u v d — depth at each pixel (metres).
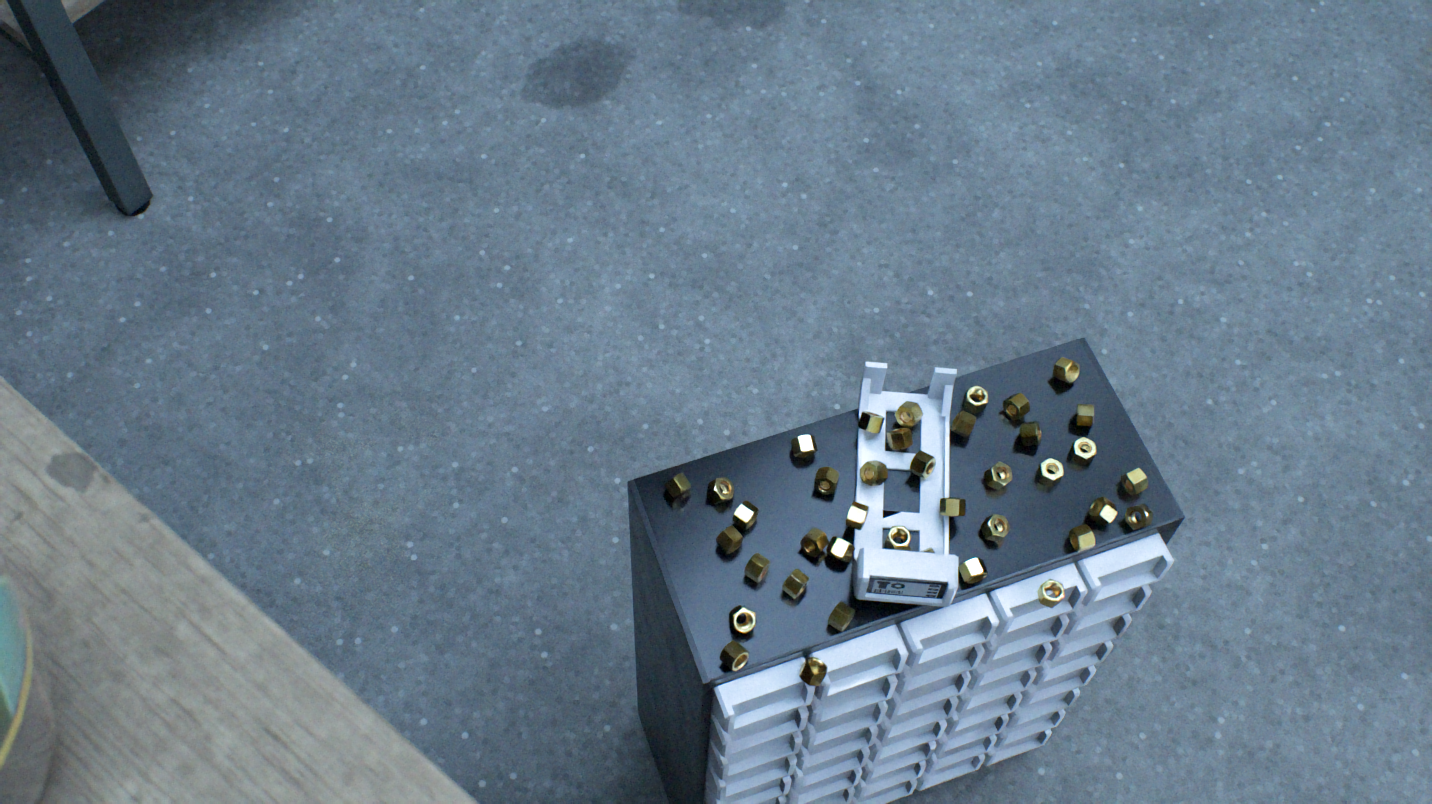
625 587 1.369
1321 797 1.296
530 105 1.634
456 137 1.610
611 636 1.347
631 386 1.470
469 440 1.436
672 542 0.912
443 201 1.570
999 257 1.557
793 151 1.615
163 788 0.476
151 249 1.530
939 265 1.550
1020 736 1.193
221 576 0.511
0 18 1.358
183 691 0.491
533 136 1.614
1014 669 1.017
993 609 0.912
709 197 1.583
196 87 1.632
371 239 1.544
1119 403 0.969
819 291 1.530
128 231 1.540
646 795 1.279
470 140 1.609
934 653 0.919
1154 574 0.949
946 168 1.610
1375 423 1.476
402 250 1.539
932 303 1.527
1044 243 1.567
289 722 0.487
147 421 1.436
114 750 0.481
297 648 0.500
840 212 1.578
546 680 1.325
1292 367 1.504
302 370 1.468
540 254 1.541
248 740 0.484
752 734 0.940
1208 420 1.472
